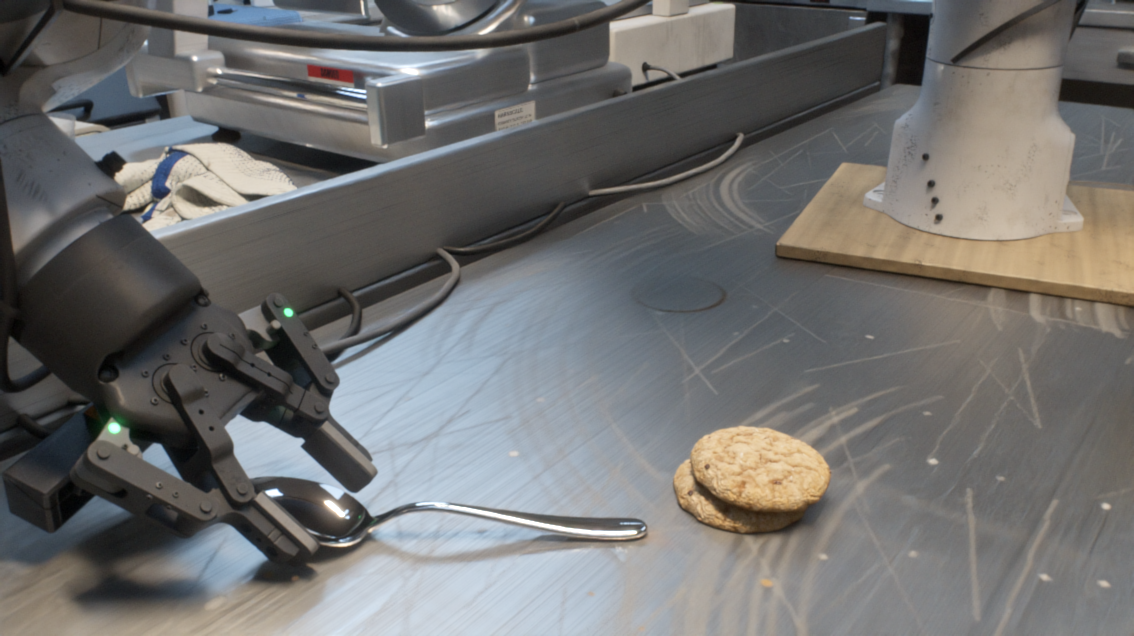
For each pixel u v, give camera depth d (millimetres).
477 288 777
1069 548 466
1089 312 718
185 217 902
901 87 1504
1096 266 767
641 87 1531
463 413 593
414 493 516
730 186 1027
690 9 1585
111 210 461
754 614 427
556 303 747
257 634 420
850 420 579
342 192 737
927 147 839
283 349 499
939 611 427
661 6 1497
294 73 1085
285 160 1149
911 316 716
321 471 536
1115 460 536
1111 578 446
